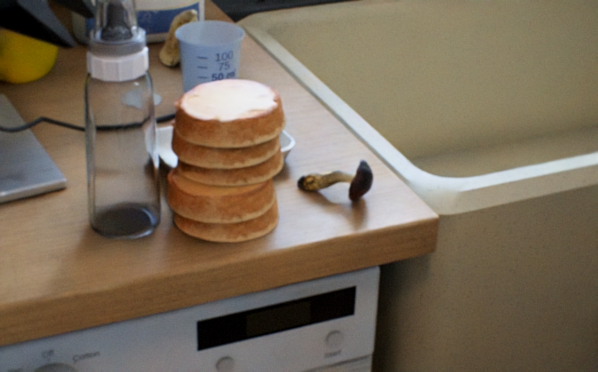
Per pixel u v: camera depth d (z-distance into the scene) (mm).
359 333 1017
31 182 938
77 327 829
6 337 808
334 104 1145
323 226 905
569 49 1563
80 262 849
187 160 860
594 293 1109
